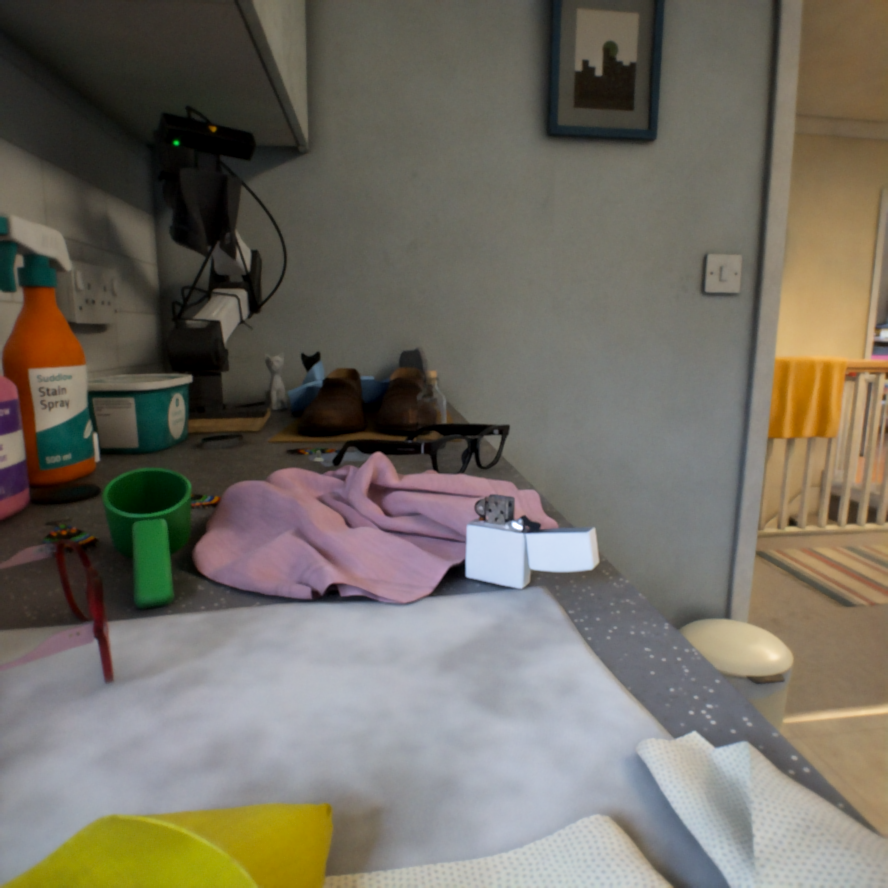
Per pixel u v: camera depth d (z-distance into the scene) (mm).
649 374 1393
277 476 467
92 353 952
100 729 224
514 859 166
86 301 885
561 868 159
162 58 795
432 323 1321
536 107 1262
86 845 154
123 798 190
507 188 1286
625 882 149
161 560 345
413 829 180
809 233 3924
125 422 740
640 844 173
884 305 6675
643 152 1301
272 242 1257
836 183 3881
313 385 1165
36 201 791
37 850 168
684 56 1273
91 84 873
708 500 1466
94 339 959
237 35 736
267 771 203
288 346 1299
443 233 1289
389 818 184
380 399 1226
